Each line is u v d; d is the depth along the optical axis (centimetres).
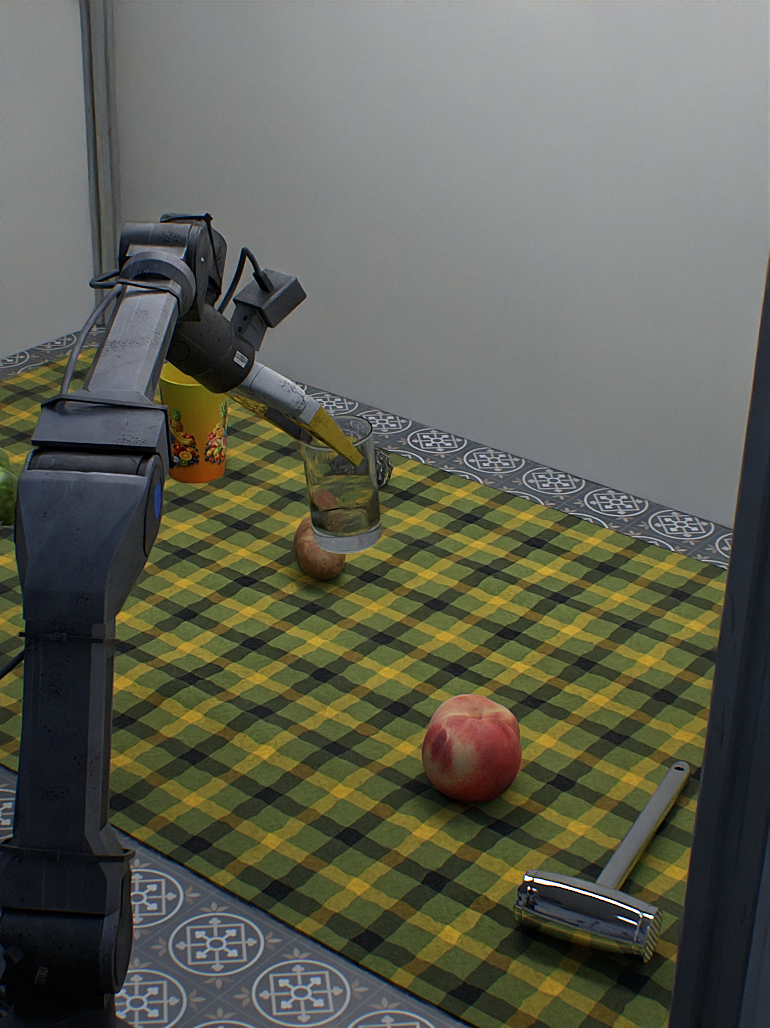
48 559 110.6
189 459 203.2
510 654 173.6
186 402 199.5
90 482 112.6
